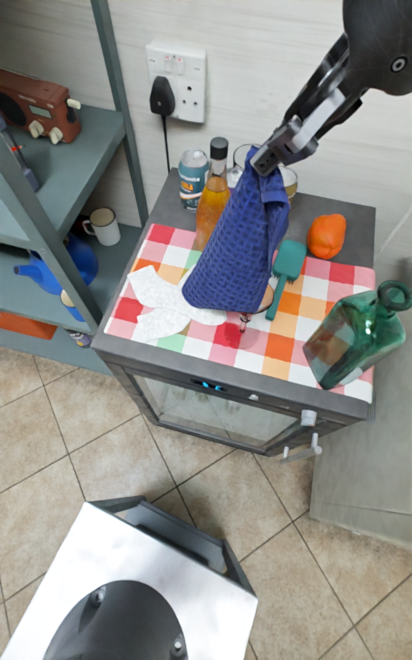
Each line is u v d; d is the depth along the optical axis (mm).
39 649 541
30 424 1337
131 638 458
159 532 1052
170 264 658
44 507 1208
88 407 1373
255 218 355
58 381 1420
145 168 906
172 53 619
